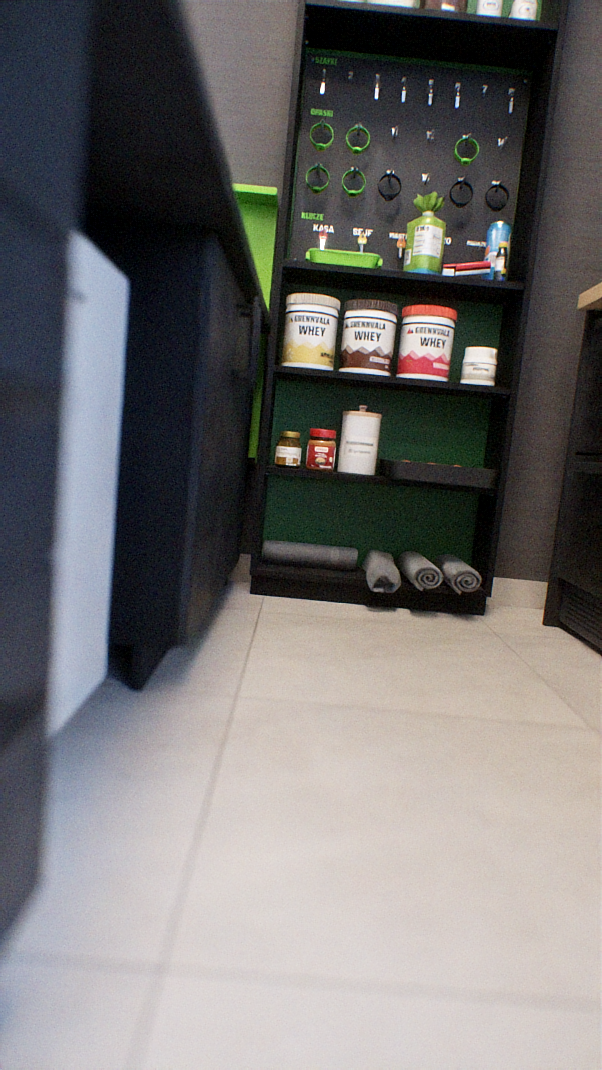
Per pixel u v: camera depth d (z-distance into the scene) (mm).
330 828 768
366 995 536
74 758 873
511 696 1269
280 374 1872
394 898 657
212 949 569
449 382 1819
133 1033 482
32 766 454
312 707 1122
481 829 796
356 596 1919
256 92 1913
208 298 1033
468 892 677
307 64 1876
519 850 760
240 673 1253
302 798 828
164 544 1079
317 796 836
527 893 684
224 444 1358
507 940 613
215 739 968
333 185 1916
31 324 386
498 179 1914
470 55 1852
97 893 624
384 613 1839
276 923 607
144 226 1019
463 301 1971
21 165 355
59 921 584
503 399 1885
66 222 424
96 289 830
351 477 1851
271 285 1967
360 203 1922
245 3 1885
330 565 1962
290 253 1938
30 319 384
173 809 776
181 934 583
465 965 578
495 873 713
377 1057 482
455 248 1937
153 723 1001
